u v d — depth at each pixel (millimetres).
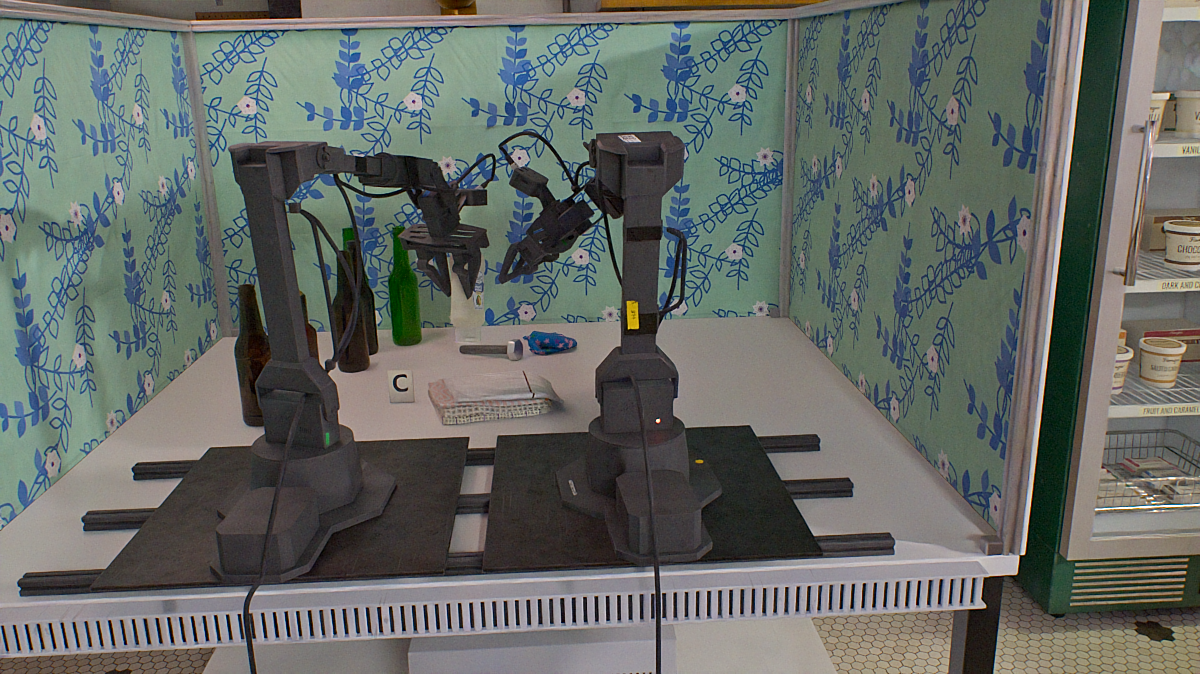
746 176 2005
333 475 1140
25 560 1115
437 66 1910
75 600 1028
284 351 1126
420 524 1124
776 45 1935
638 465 1138
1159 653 2176
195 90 1879
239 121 1919
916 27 1316
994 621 1109
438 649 1409
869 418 1490
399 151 1952
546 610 1028
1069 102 938
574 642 1418
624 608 1032
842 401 1565
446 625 1026
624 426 1173
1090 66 2025
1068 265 2139
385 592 1035
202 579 1014
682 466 1174
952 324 1233
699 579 1047
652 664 1430
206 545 1086
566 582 1047
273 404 1153
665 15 1893
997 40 1085
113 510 1191
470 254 1414
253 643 1018
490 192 1985
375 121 1933
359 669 1813
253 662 973
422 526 1119
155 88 1717
